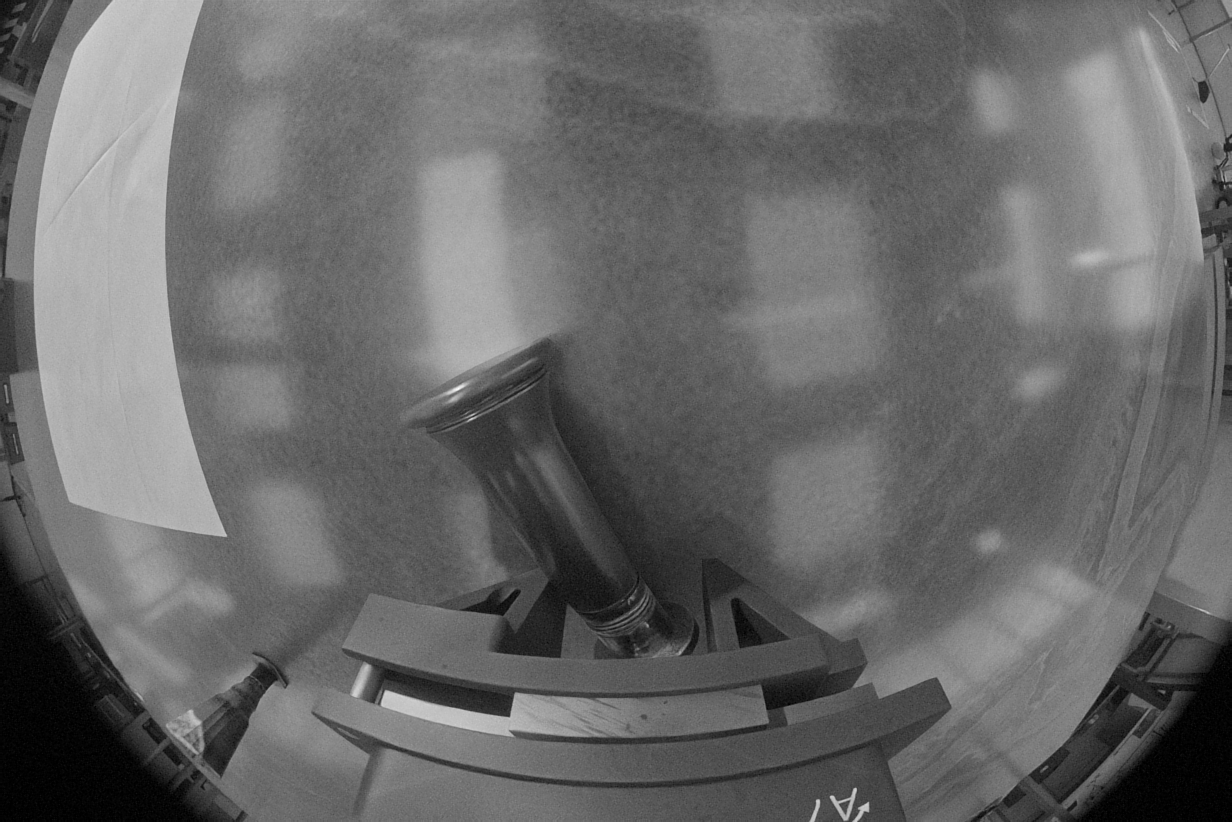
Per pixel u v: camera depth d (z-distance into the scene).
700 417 0.121
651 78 0.125
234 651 0.098
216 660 0.095
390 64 0.120
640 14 0.126
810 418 0.123
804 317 0.124
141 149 0.109
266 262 0.114
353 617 0.108
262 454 0.110
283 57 0.118
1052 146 0.137
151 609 0.090
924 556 0.123
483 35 0.123
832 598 0.120
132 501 0.098
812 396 0.123
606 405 0.119
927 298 0.127
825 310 0.125
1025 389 0.129
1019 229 0.132
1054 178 0.136
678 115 0.125
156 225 0.109
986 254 0.130
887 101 0.130
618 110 0.124
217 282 0.112
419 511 0.114
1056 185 0.136
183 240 0.111
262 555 0.107
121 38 0.108
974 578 0.124
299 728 0.096
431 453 0.115
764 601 0.088
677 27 0.127
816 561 0.120
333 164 0.117
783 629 0.078
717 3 0.128
